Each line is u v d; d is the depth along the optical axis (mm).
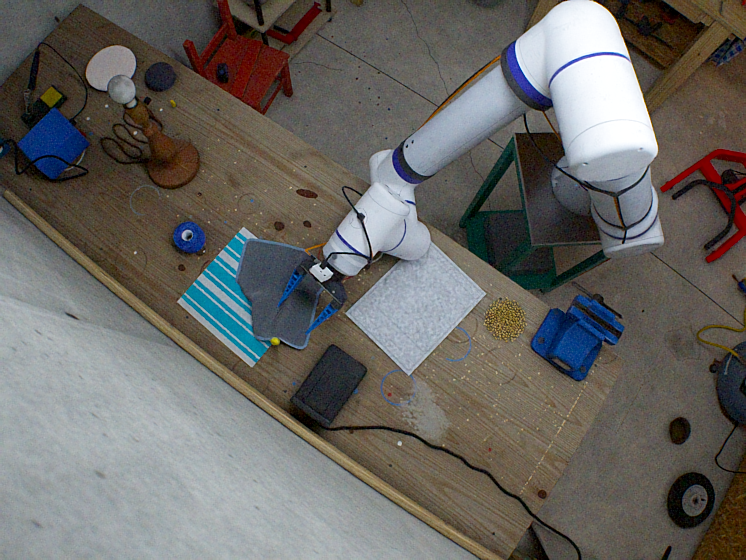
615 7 2289
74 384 420
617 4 2295
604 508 2025
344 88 2422
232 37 2093
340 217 1323
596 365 1262
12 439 257
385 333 1256
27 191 1307
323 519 579
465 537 1105
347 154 2342
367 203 1042
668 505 2002
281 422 1117
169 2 1852
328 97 2407
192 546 299
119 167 1332
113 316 885
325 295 1276
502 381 1245
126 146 1347
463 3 2578
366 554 548
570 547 1927
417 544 795
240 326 1248
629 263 2281
